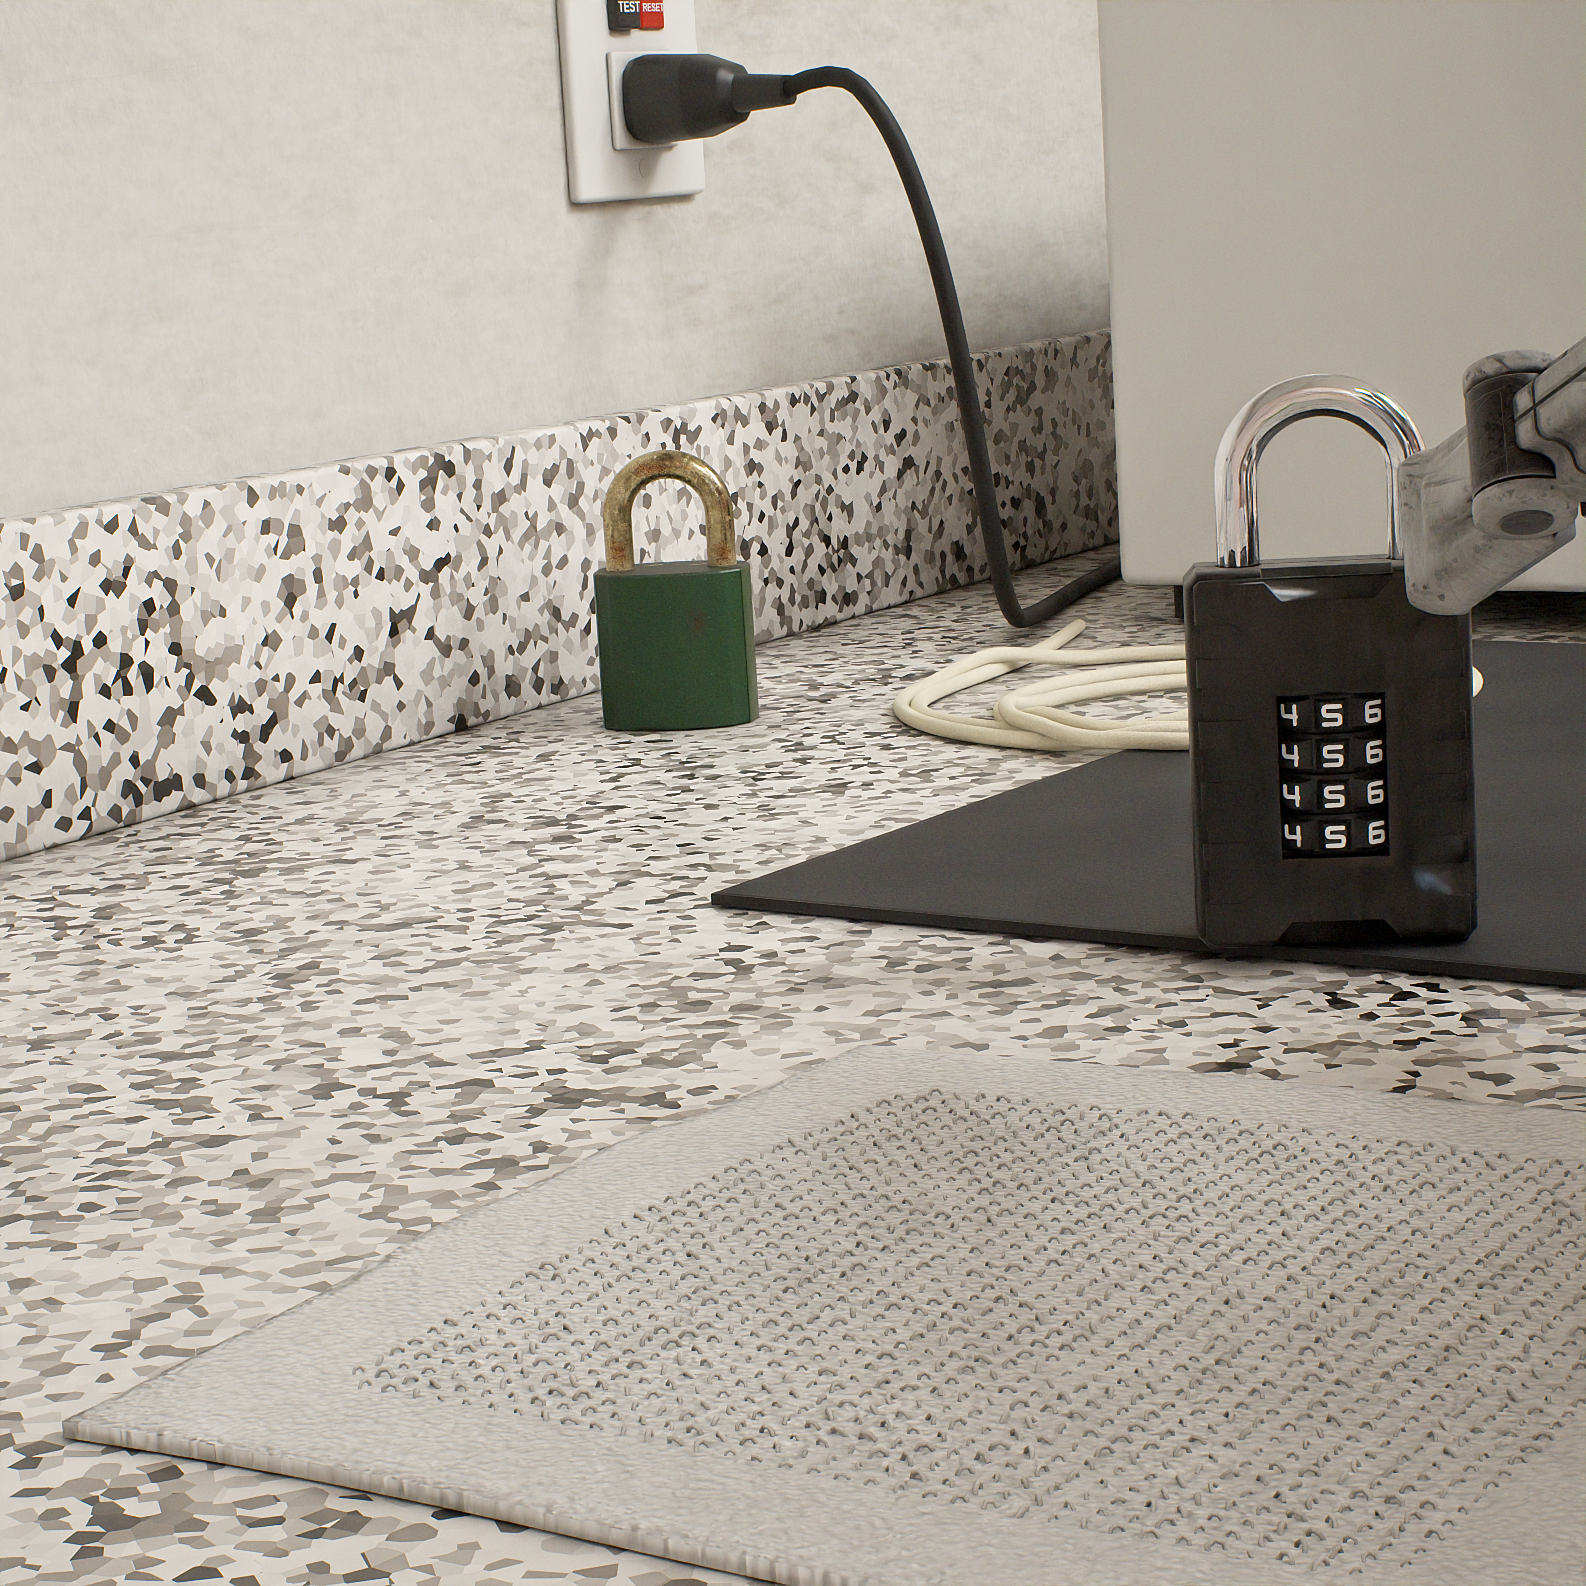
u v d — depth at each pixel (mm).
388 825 861
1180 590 1130
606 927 734
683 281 1109
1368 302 1066
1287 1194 519
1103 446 1328
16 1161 585
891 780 881
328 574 941
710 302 1123
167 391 907
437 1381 460
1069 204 1330
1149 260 1101
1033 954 688
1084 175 1339
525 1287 497
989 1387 447
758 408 1120
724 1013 656
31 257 863
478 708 1001
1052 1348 460
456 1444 438
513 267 1032
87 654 864
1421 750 655
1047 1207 519
